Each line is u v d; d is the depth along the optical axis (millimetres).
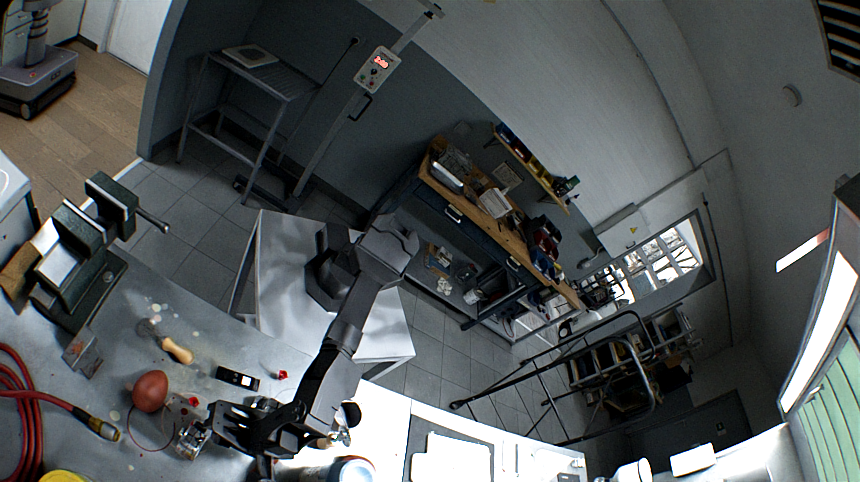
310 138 1739
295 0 970
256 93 1404
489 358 2696
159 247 1012
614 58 1299
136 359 318
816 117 531
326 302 778
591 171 1953
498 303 2365
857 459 201
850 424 237
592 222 2303
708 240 2324
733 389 3546
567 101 1572
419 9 1139
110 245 316
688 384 4181
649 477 856
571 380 3830
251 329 525
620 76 1385
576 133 1740
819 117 512
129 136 908
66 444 157
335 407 343
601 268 2681
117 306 311
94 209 710
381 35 1250
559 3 1077
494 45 1322
